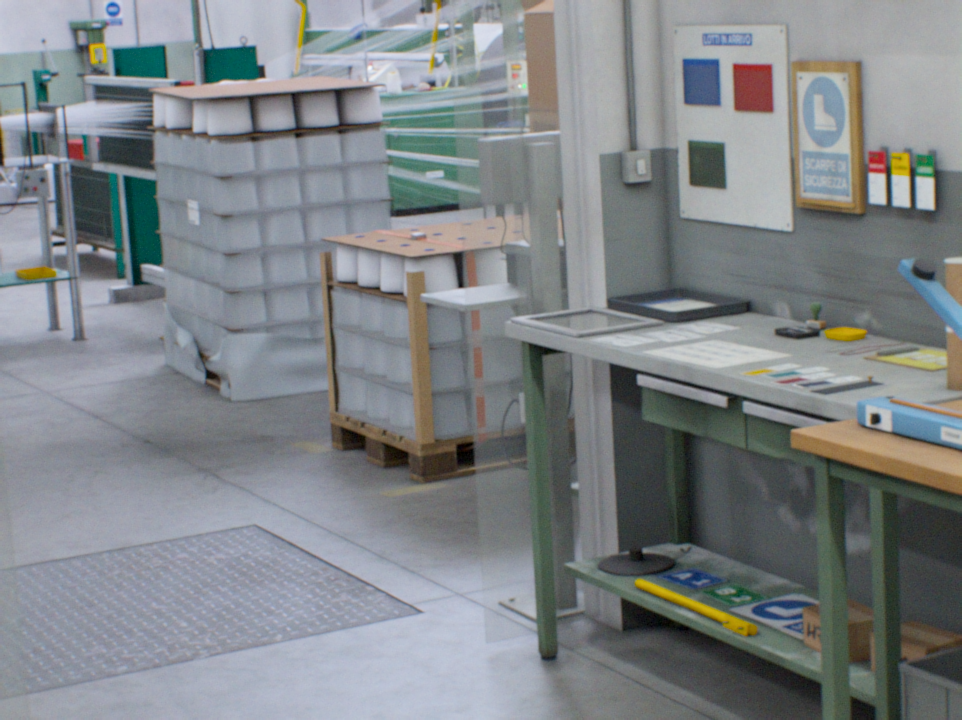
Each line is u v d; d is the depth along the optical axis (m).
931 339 4.918
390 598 6.393
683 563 5.694
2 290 13.686
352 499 7.636
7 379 10.461
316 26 21.839
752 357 4.905
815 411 4.448
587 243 5.833
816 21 5.140
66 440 8.941
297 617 6.256
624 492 5.891
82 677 5.821
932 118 4.813
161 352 10.982
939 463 3.798
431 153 16.533
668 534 5.975
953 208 4.790
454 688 5.551
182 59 21.234
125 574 6.828
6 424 9.352
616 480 5.874
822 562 4.168
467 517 7.288
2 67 20.427
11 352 11.256
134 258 12.813
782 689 5.398
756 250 5.486
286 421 9.065
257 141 9.546
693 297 5.752
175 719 5.440
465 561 6.744
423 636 6.003
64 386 10.183
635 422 5.878
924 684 4.177
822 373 4.664
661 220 5.834
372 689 5.581
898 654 4.410
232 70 11.445
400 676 5.672
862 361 4.781
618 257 5.786
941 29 4.747
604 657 5.729
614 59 5.702
